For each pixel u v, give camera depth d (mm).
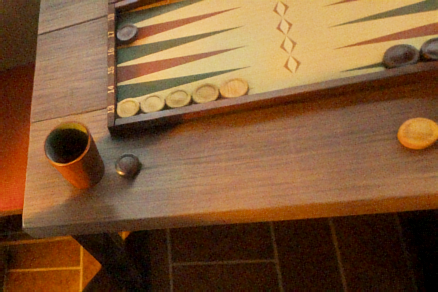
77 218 591
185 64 609
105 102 649
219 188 528
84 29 726
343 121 502
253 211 507
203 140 562
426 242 967
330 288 1053
